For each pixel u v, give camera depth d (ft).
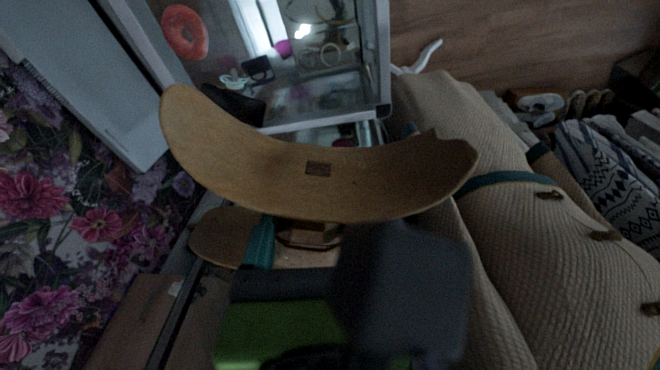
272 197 0.446
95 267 2.625
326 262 0.667
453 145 0.417
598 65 3.343
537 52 3.371
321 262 0.668
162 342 0.830
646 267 0.613
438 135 0.476
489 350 0.657
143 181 3.537
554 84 3.723
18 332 1.746
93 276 2.579
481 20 3.157
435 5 3.093
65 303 2.218
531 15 2.995
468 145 0.390
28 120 2.124
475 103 1.835
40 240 2.111
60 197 2.372
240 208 0.860
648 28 2.763
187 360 2.053
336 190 0.476
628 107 3.614
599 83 3.567
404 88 2.174
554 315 0.627
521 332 0.664
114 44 2.992
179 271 3.939
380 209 0.423
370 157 0.557
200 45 1.180
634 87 3.452
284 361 0.240
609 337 0.532
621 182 1.953
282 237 0.653
